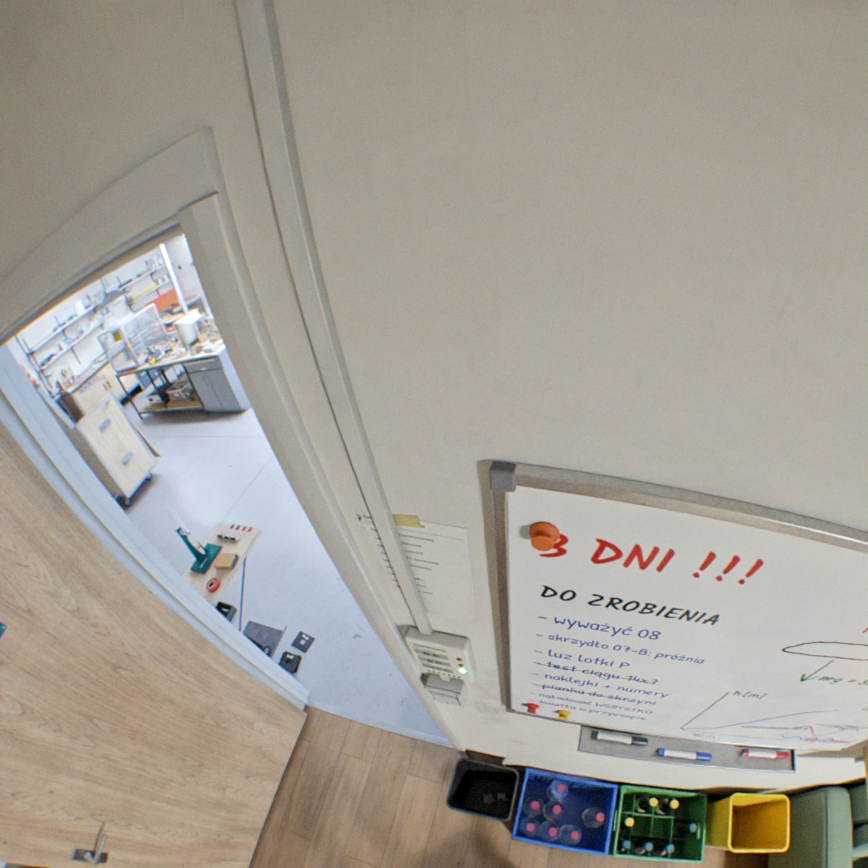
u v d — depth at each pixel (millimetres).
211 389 3548
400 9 80
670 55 89
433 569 494
